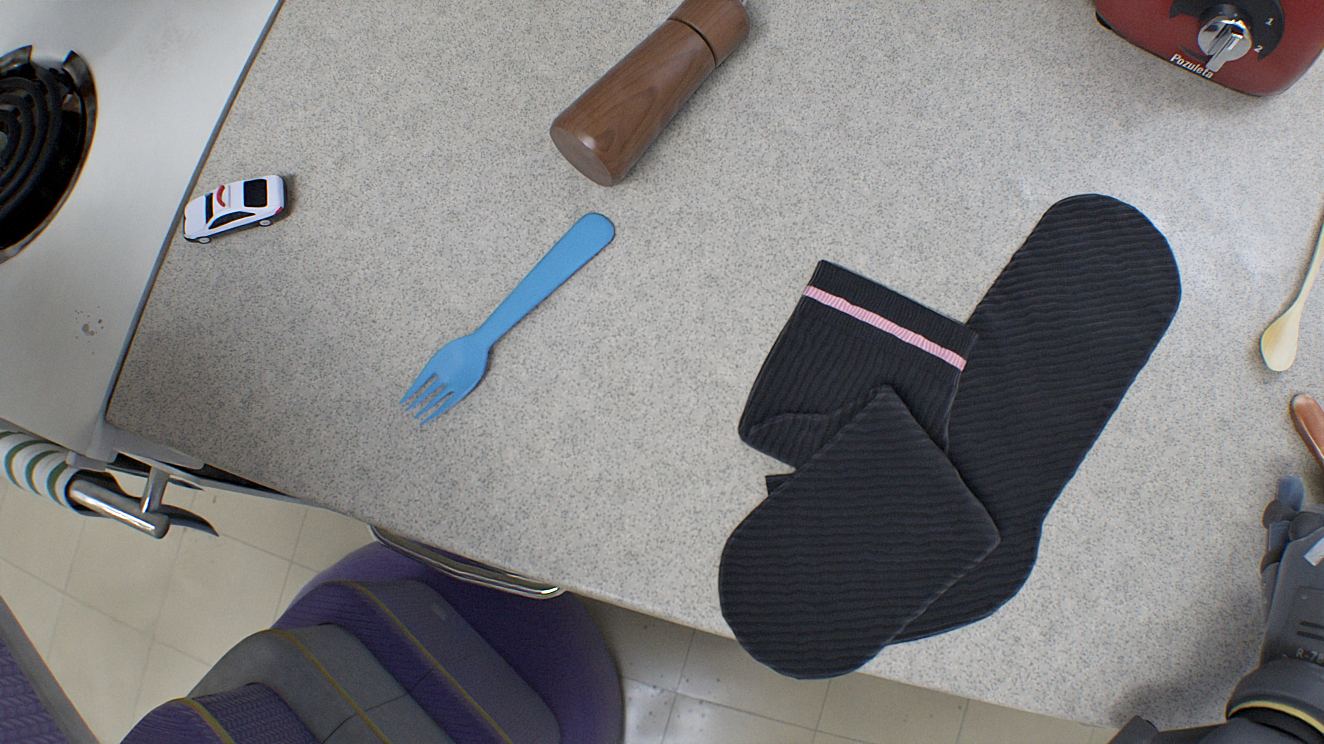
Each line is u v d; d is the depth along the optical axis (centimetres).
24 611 135.6
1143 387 45.2
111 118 53.1
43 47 55.4
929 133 49.5
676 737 126.9
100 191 51.7
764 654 42.6
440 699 86.4
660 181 49.5
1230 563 42.5
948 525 41.9
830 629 42.3
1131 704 41.1
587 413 46.4
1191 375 45.2
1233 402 44.7
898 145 49.4
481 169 50.3
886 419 42.4
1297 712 28.8
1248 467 43.7
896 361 45.8
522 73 51.7
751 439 44.7
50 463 65.5
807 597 42.8
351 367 47.7
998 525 43.5
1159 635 41.9
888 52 50.9
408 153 50.8
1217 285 46.4
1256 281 46.3
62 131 56.4
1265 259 46.6
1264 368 45.0
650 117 46.3
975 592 42.7
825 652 42.1
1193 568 42.6
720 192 49.1
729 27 47.6
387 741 72.8
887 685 127.1
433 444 46.4
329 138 51.4
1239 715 31.6
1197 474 43.8
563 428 46.3
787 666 42.3
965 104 49.8
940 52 50.8
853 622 42.3
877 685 127.2
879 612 42.4
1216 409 44.6
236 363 48.2
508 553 44.9
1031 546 43.1
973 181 48.6
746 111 50.3
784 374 46.0
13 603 136.0
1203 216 47.5
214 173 51.4
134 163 52.1
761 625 42.8
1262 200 47.5
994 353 45.6
